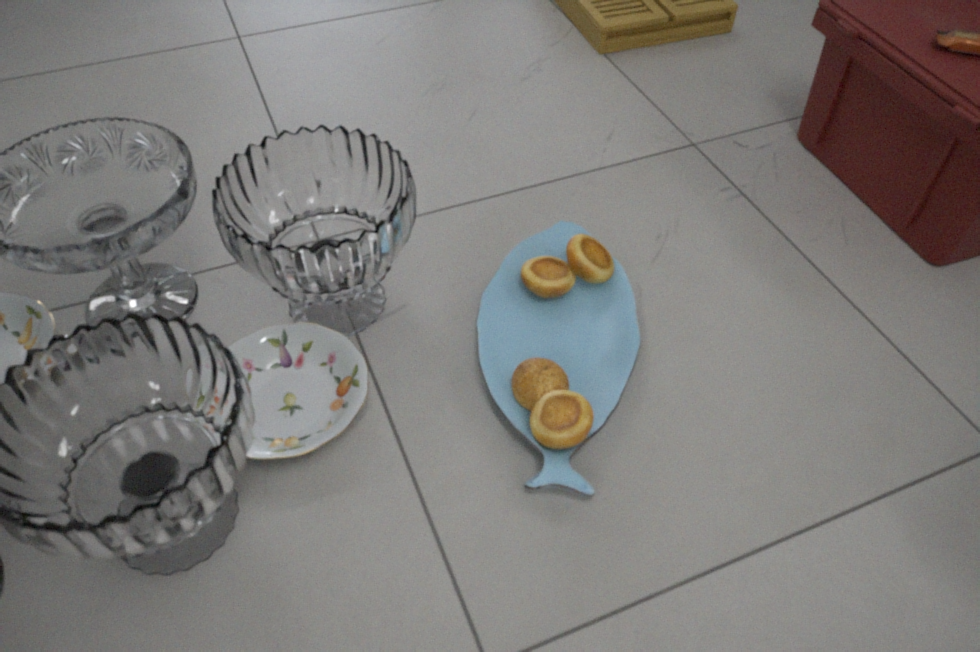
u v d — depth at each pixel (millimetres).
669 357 993
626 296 1025
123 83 1417
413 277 1086
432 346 1002
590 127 1335
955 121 983
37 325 975
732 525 836
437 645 749
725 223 1170
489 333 981
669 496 859
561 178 1242
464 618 767
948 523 840
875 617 770
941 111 999
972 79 1007
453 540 822
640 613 771
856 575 799
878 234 1155
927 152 1055
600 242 1138
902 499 859
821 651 748
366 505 849
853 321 1038
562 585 790
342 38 1534
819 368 983
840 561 809
